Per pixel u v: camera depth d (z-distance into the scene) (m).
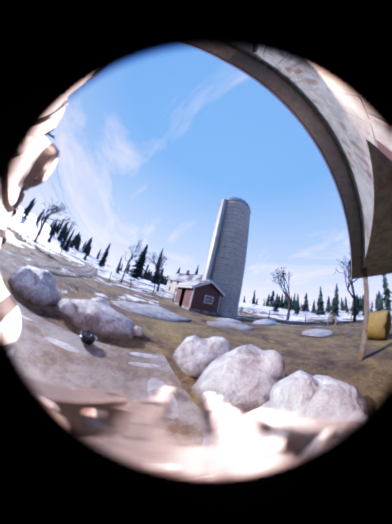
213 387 0.970
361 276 2.198
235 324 7.214
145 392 0.798
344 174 1.112
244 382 0.944
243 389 0.877
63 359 0.524
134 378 0.962
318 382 0.592
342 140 0.581
